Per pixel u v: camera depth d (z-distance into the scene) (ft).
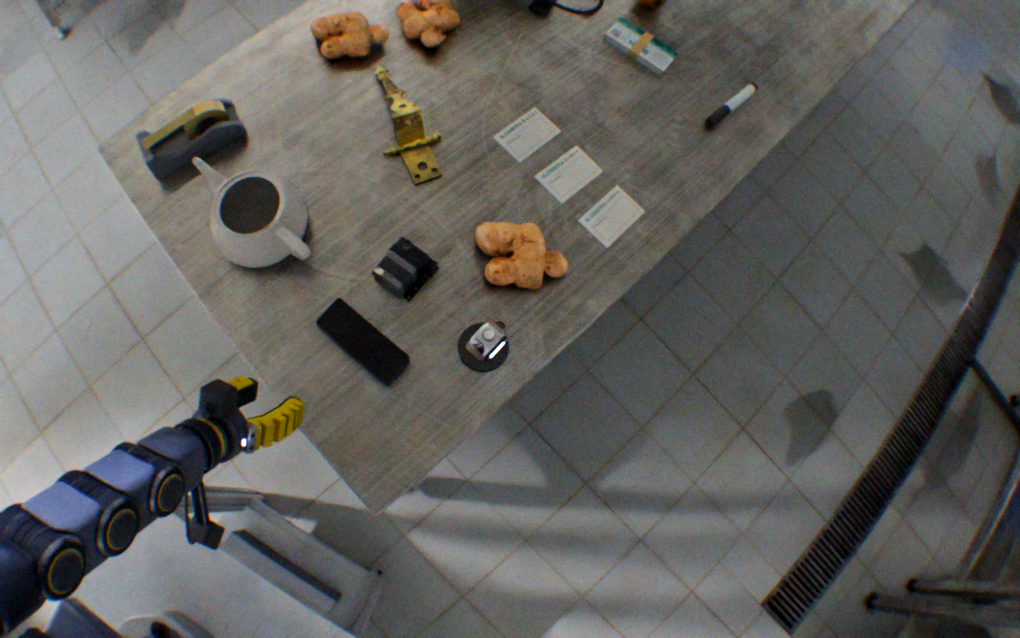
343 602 4.207
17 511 0.989
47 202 5.331
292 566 4.121
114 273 5.212
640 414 5.345
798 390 5.558
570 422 5.267
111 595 2.385
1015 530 4.631
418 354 2.641
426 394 2.596
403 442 2.530
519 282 2.693
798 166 6.306
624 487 5.149
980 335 6.011
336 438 2.505
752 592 4.964
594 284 2.811
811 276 5.925
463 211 2.849
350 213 2.792
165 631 2.244
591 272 2.826
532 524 4.989
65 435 4.736
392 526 4.873
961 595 4.300
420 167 2.892
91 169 5.480
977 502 5.401
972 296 6.139
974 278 6.218
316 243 2.736
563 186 2.927
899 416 5.594
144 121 2.831
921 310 5.983
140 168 2.755
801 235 6.051
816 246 6.037
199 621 2.414
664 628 4.816
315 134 2.892
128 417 4.865
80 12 6.044
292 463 4.932
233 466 4.865
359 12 3.033
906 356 5.797
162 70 5.881
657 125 3.102
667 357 5.519
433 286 2.733
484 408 2.604
